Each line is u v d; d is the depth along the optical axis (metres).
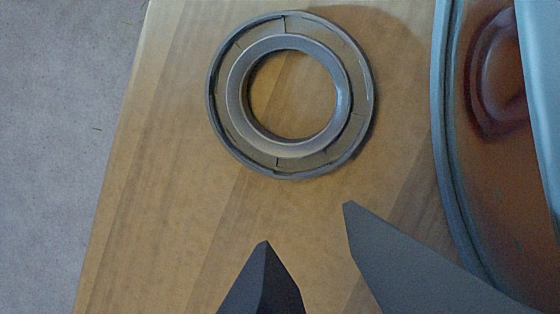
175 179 0.156
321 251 0.152
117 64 0.863
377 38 0.136
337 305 0.155
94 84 0.878
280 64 0.143
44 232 0.962
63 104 0.897
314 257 0.153
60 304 0.990
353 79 0.136
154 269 0.164
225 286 0.160
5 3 0.878
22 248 0.979
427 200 0.143
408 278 0.060
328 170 0.139
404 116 0.139
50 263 0.974
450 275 0.057
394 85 0.138
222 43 0.137
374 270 0.065
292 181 0.149
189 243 0.159
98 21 0.853
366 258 0.068
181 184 0.156
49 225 0.956
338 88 0.135
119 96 0.874
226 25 0.143
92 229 0.166
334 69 0.134
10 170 0.947
